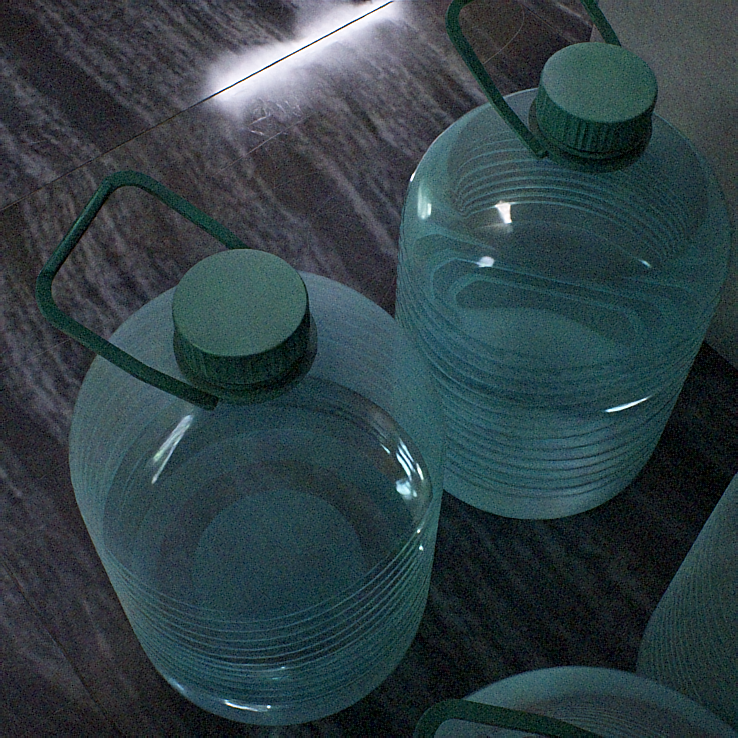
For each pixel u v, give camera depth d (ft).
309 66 3.069
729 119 2.158
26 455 2.416
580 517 2.356
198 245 2.729
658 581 2.282
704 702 2.151
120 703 2.134
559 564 2.299
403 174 2.861
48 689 2.146
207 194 2.816
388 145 2.915
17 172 2.849
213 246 2.728
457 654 2.196
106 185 1.506
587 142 1.699
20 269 2.683
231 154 2.890
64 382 2.515
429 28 3.159
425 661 2.187
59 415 2.470
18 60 3.070
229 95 3.005
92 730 2.106
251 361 1.438
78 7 3.189
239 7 3.196
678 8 2.107
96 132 2.927
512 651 2.200
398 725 2.120
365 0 3.219
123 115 2.961
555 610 2.246
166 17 3.170
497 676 2.173
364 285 2.671
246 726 2.115
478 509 2.363
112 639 2.201
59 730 2.105
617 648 2.206
